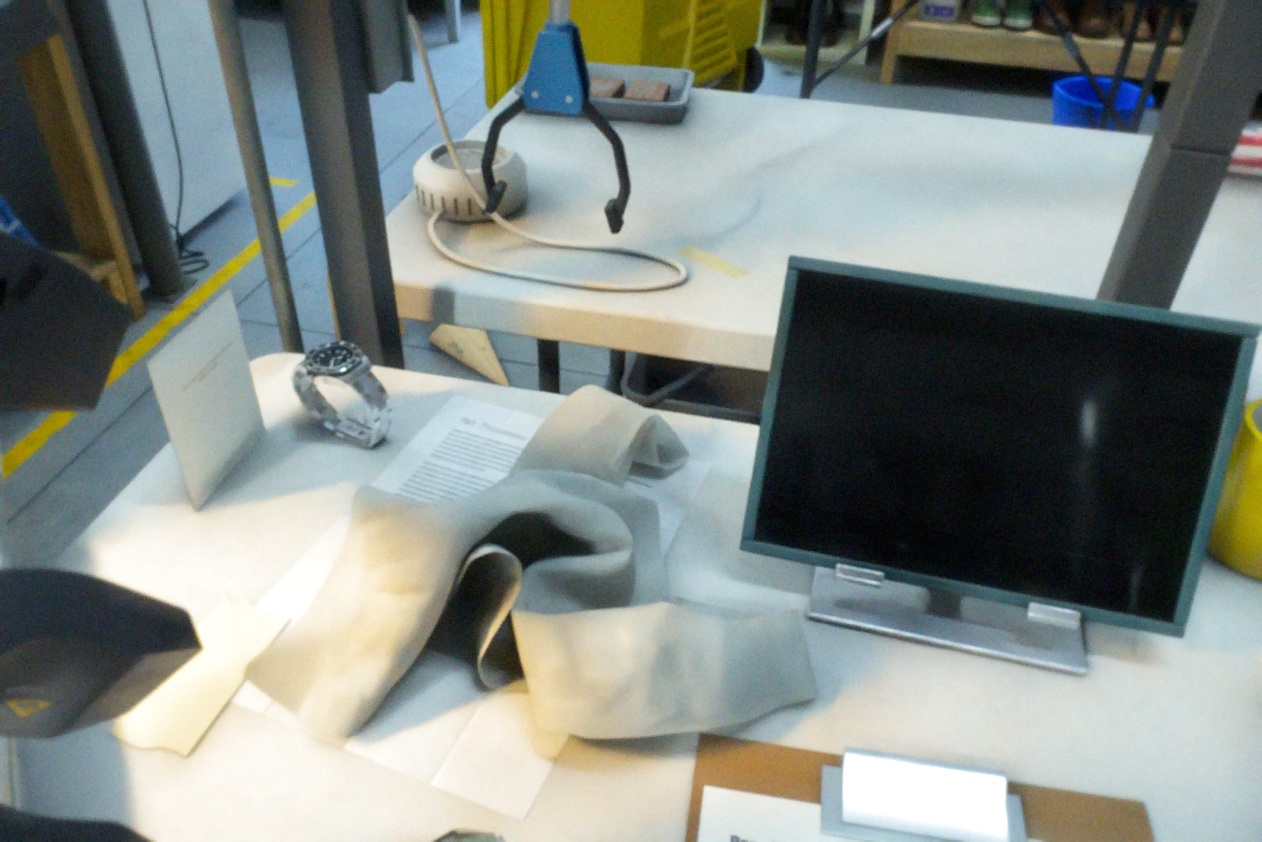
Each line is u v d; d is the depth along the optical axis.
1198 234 0.631
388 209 2.688
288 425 0.722
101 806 0.476
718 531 0.643
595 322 0.875
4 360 0.471
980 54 3.507
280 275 0.783
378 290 0.819
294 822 0.473
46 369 0.489
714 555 0.625
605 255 0.945
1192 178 0.612
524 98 0.779
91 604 0.306
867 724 0.526
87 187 2.003
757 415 1.343
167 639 0.325
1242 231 1.026
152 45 2.231
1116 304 0.527
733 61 3.141
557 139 1.179
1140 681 0.552
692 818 0.477
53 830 0.262
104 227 2.055
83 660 0.309
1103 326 0.532
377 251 0.806
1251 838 0.476
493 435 0.718
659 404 1.375
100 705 0.338
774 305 0.877
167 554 0.614
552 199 1.044
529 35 2.907
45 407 0.493
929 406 0.558
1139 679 0.554
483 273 0.911
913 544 0.569
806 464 0.577
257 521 0.640
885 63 3.600
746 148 1.171
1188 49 0.593
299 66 0.705
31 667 0.303
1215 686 0.550
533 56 0.757
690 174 1.105
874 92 3.565
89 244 2.093
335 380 0.666
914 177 1.115
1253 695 0.546
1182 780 0.502
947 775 0.484
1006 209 1.053
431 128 3.174
